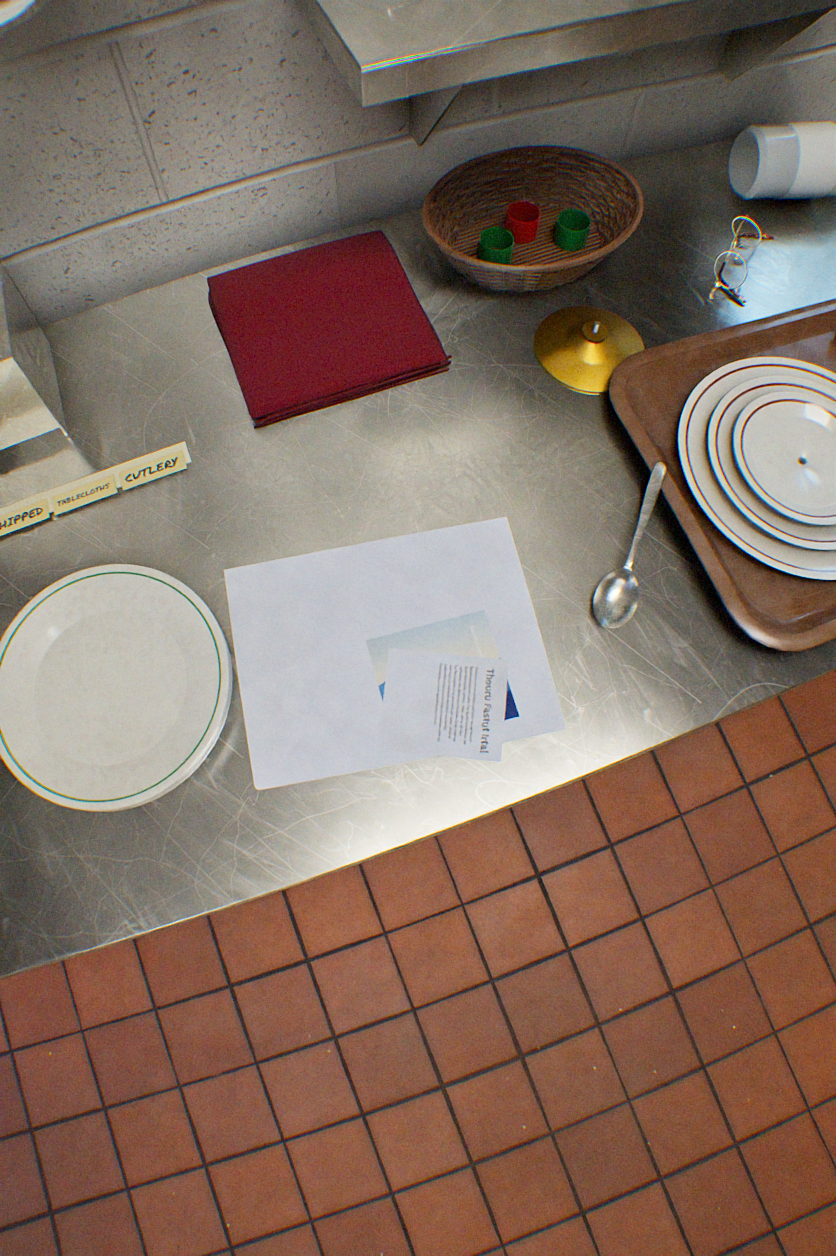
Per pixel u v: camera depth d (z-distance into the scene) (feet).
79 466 2.540
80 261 2.650
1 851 2.097
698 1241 3.956
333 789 2.132
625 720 2.165
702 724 2.152
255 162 2.531
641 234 2.826
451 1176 4.155
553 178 2.809
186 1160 4.233
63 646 2.236
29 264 2.572
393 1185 4.150
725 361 2.578
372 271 2.678
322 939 4.699
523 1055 4.395
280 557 2.387
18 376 2.234
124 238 2.632
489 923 4.693
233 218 2.729
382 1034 4.478
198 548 2.410
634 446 2.480
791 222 2.843
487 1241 4.013
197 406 2.603
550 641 2.257
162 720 2.146
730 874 4.716
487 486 2.446
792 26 2.337
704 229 2.832
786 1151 4.099
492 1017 4.487
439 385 2.592
